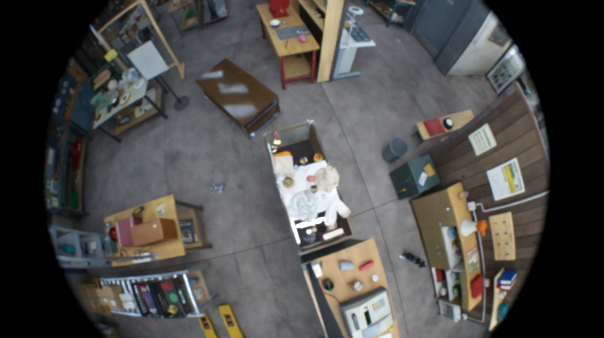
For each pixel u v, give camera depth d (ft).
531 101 6.751
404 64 10.759
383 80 10.270
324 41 7.363
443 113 9.792
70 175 7.836
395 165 8.878
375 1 12.133
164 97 10.038
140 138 9.317
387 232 8.057
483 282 4.250
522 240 2.768
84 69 8.766
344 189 8.580
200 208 8.102
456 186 5.652
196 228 7.458
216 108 9.698
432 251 7.004
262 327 6.929
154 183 8.616
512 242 3.217
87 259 2.406
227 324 6.690
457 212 5.405
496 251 3.967
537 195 2.202
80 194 7.678
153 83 10.431
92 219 7.928
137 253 5.312
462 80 10.778
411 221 8.163
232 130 9.336
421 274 7.462
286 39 7.772
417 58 11.034
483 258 4.669
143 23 6.070
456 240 5.972
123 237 4.976
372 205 8.408
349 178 8.710
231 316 6.805
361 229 8.114
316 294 2.458
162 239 4.749
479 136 4.372
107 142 9.325
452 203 5.494
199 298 6.096
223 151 9.046
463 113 8.121
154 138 9.292
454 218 5.455
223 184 8.573
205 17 11.506
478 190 4.875
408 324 6.759
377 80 10.253
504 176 3.613
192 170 8.800
